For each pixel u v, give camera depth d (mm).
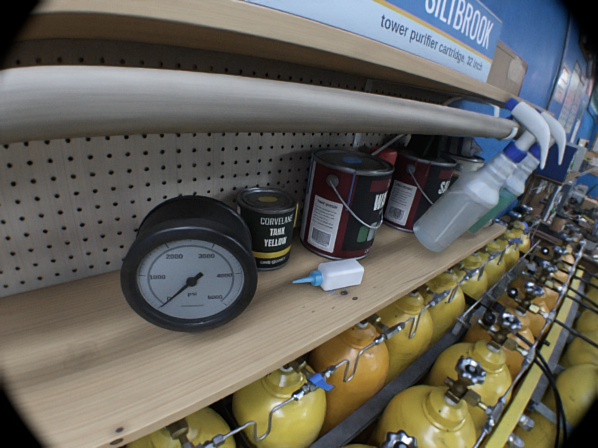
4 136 101
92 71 116
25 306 372
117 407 284
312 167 579
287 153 603
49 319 364
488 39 398
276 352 385
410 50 302
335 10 226
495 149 1365
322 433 874
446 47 340
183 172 485
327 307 476
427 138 717
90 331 363
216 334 397
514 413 710
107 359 332
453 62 363
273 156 585
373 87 674
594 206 3421
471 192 534
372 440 737
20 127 103
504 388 735
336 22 232
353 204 548
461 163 822
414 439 430
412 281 575
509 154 492
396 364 946
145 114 131
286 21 192
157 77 132
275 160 592
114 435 258
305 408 633
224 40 235
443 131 312
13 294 387
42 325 352
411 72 295
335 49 226
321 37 214
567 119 2337
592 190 4621
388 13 261
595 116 4040
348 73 589
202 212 322
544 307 1058
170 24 161
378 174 529
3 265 364
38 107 103
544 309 1052
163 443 472
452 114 310
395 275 585
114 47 350
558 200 2177
